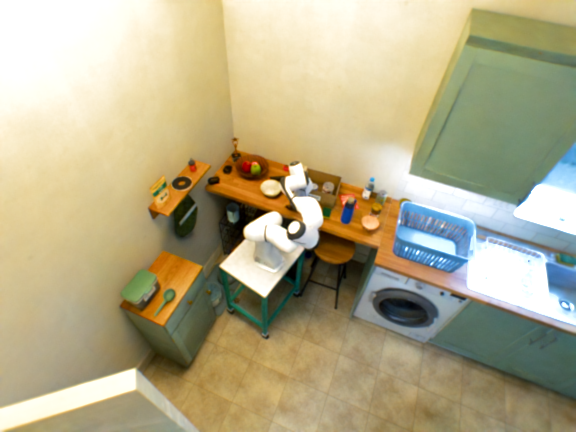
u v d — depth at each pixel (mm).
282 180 2017
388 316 2542
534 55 1298
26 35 1043
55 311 1509
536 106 1430
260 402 2374
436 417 2374
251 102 2367
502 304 1972
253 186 2486
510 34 1340
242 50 2110
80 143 1351
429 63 1761
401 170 2297
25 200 1210
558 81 1339
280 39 1969
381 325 2755
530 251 2237
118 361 2128
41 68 1116
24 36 1038
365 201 2450
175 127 1907
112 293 1851
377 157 2296
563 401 2488
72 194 1393
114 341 2016
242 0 1893
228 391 2408
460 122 1598
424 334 2597
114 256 1768
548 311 1956
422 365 2600
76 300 1610
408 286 2241
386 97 1976
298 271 2586
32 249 1300
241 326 2719
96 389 623
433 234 2275
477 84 1456
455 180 1821
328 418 2334
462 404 2438
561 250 2253
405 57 1784
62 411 597
